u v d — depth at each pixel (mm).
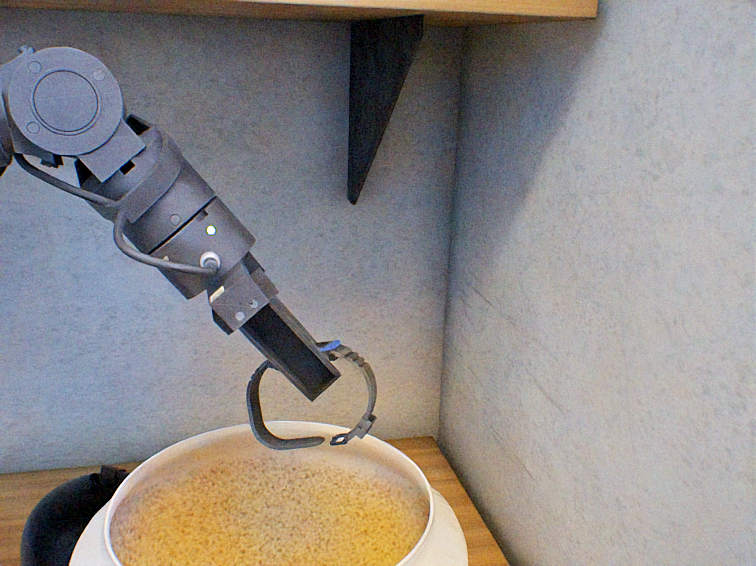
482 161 741
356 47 727
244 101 751
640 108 473
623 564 514
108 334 790
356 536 646
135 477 556
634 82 478
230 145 760
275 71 749
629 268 492
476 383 782
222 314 401
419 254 845
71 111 404
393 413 899
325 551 647
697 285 425
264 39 737
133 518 595
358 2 461
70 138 406
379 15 561
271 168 777
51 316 770
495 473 739
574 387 573
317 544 652
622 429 508
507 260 690
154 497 615
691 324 431
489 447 753
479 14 490
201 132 750
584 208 547
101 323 784
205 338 816
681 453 445
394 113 790
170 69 726
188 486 639
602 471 536
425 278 856
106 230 757
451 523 549
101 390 806
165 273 450
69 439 814
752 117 378
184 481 637
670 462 456
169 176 425
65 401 801
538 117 615
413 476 581
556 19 521
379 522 641
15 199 728
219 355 826
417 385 896
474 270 775
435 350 887
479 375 773
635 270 485
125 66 715
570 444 583
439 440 917
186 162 447
